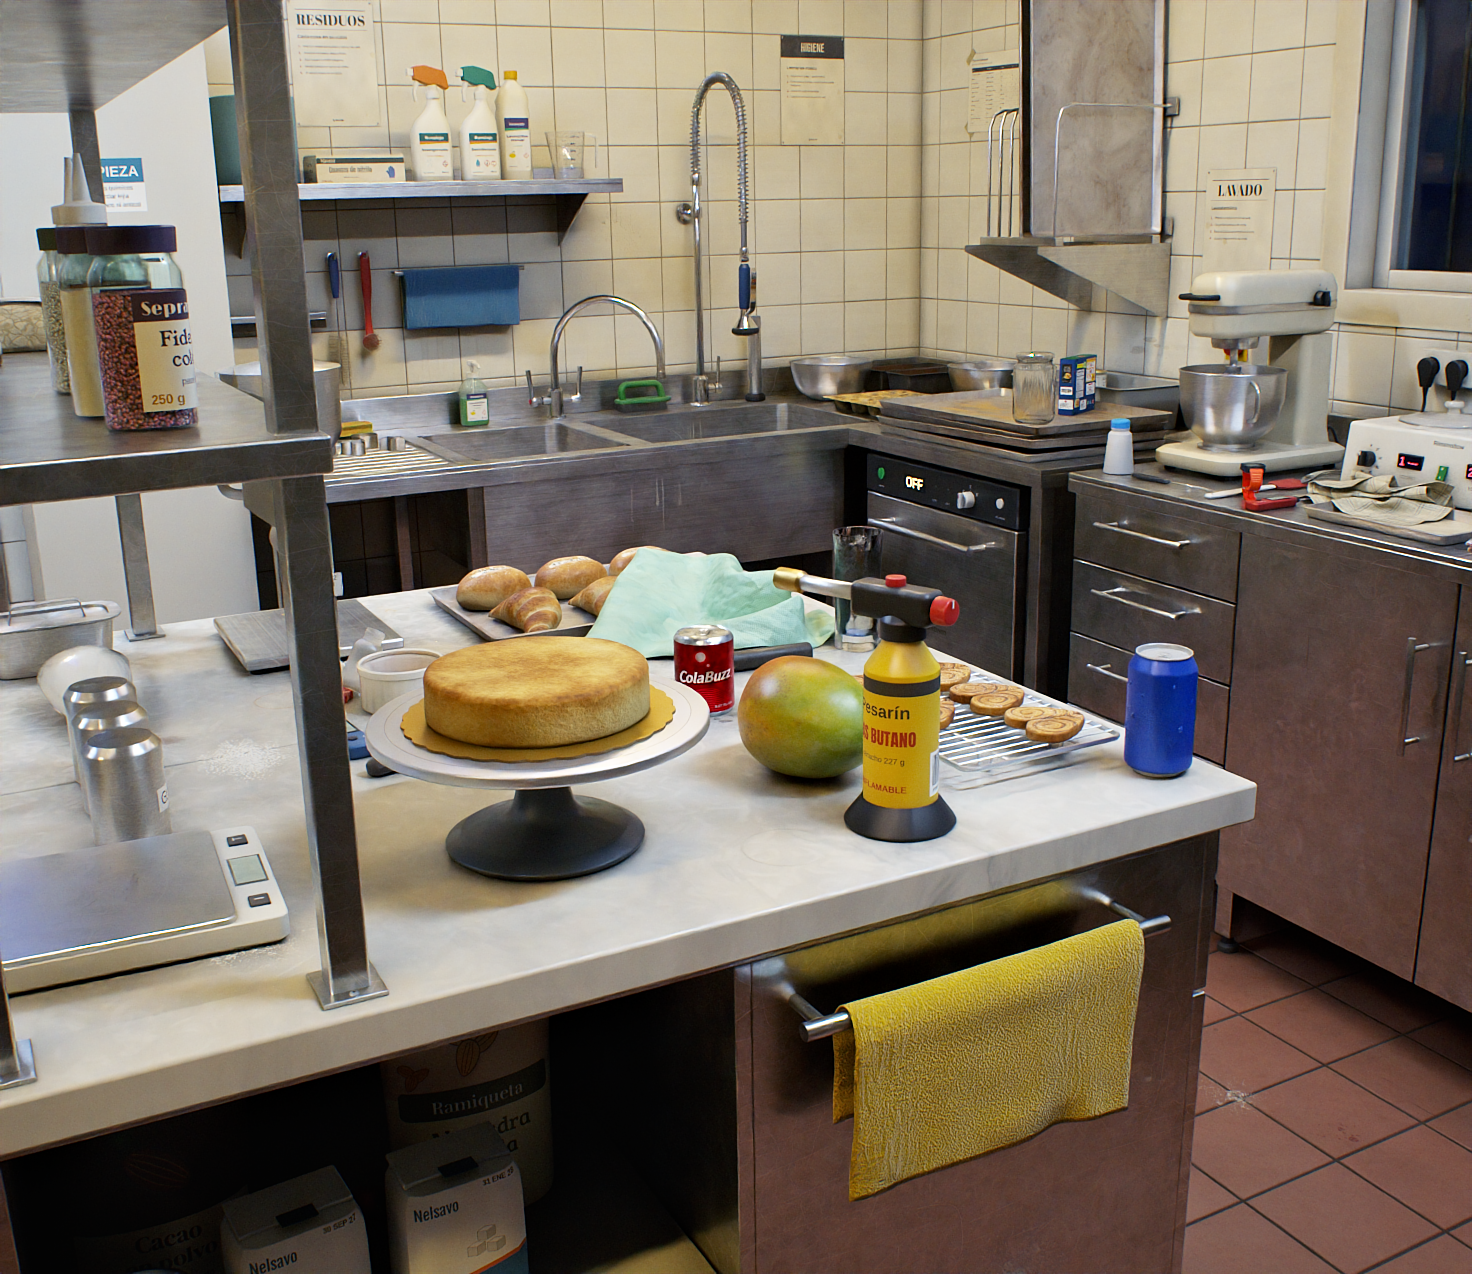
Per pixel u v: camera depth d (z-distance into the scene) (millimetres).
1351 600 2547
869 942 1300
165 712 1735
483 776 1187
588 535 3546
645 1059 1452
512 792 1475
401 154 3618
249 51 919
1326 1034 2683
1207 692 2882
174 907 1175
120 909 1173
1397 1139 2375
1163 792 1438
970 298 4413
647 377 4259
